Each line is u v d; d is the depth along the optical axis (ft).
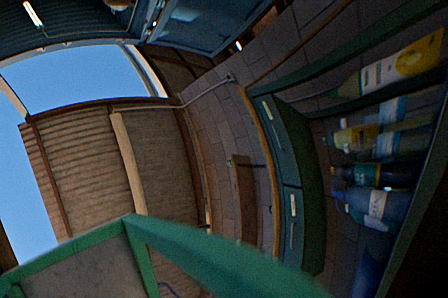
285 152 0.835
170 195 5.931
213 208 5.397
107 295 1.589
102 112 4.406
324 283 1.509
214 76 1.309
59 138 4.796
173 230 0.558
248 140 2.275
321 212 0.907
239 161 2.787
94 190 5.777
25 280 1.519
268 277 0.202
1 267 1.633
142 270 1.372
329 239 1.065
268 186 2.524
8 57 2.310
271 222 2.954
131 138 4.917
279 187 1.387
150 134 4.804
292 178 1.002
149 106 3.947
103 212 6.137
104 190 5.771
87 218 6.230
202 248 0.373
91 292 1.575
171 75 3.842
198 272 0.410
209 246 0.366
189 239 0.445
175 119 4.441
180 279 7.652
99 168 5.404
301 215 1.149
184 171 5.501
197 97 2.717
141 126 4.691
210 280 0.361
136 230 0.917
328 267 1.293
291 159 0.799
